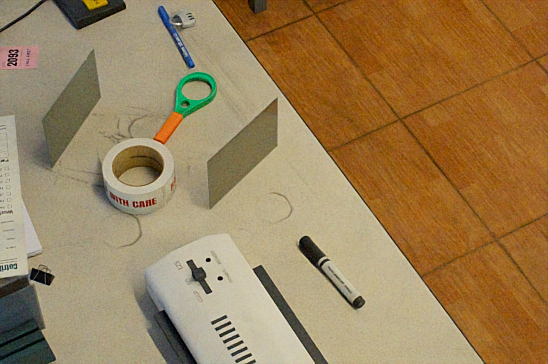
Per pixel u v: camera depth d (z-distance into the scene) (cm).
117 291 191.6
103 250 195.7
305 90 333.1
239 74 215.8
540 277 300.2
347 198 201.1
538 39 343.4
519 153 321.2
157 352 185.6
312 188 202.3
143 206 197.9
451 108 329.6
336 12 349.0
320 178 203.4
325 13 348.7
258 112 211.1
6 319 180.6
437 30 345.1
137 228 198.0
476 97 331.7
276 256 195.0
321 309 189.7
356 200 200.9
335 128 325.9
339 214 199.4
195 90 213.8
